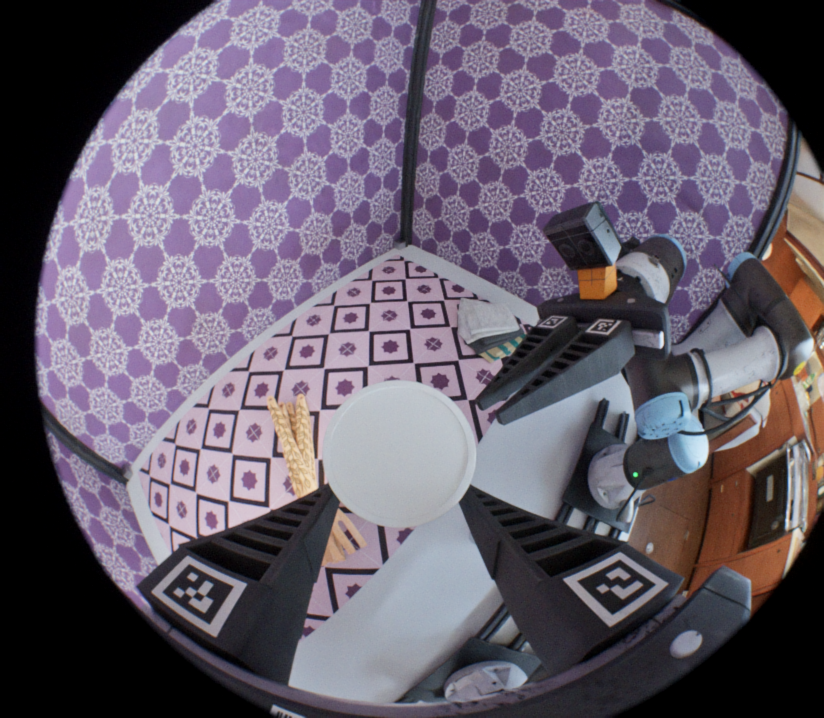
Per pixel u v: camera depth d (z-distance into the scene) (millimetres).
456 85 398
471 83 380
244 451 348
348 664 133
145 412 260
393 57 326
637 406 200
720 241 277
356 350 532
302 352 509
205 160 208
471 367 540
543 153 426
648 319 122
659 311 113
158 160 124
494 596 258
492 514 75
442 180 612
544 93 325
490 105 404
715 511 709
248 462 338
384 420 96
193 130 149
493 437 447
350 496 77
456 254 753
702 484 951
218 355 431
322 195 476
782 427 435
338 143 416
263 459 350
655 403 178
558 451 437
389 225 729
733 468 764
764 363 109
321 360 503
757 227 185
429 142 549
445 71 378
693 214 296
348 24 183
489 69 334
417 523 73
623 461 321
